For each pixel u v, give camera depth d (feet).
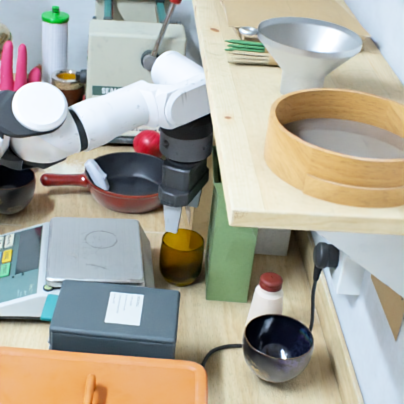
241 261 4.838
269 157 2.894
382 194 2.703
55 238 4.867
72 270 4.607
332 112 3.188
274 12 4.173
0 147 3.971
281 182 2.818
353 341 4.308
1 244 5.034
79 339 3.954
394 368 3.657
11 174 5.665
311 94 3.124
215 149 4.994
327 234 3.154
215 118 3.232
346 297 4.489
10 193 5.336
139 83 4.251
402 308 3.588
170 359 3.991
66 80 6.710
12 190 5.333
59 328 3.936
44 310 4.077
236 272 4.876
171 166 4.584
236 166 2.888
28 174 5.621
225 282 4.911
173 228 4.756
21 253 4.908
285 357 4.484
